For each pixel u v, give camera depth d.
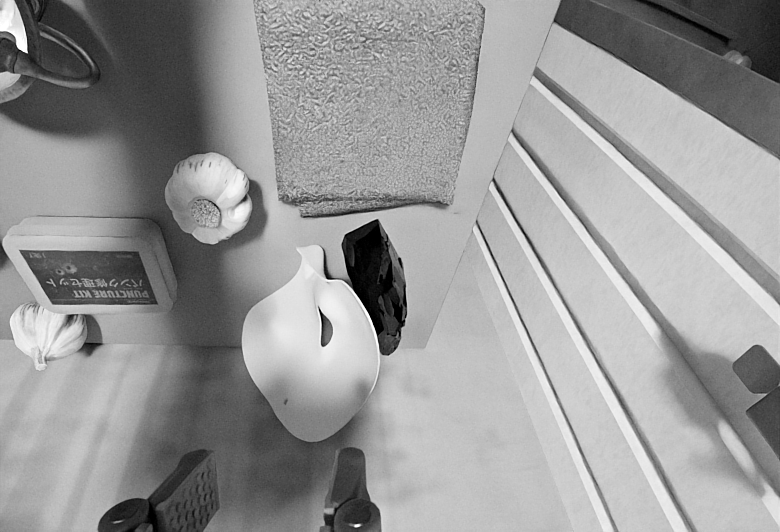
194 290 0.341
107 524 0.107
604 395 0.339
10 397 0.316
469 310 0.550
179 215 0.234
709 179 0.254
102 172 0.256
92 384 0.345
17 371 0.333
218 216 0.234
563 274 0.403
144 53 0.216
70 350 0.314
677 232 0.276
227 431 0.350
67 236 0.251
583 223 0.391
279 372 0.342
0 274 0.292
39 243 0.249
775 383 0.186
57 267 0.264
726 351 0.237
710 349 0.247
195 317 0.363
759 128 0.221
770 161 0.216
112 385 0.350
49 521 0.266
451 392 0.443
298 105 0.239
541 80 0.474
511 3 0.233
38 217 0.260
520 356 0.474
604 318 0.344
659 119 0.295
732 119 0.237
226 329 0.381
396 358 0.458
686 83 0.270
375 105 0.248
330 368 0.317
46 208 0.265
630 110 0.324
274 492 0.324
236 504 0.310
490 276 0.561
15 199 0.256
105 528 0.106
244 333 0.354
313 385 0.318
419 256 0.362
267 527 0.304
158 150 0.254
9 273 0.293
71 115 0.229
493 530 0.346
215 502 0.147
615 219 0.337
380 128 0.259
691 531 0.259
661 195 0.298
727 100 0.240
